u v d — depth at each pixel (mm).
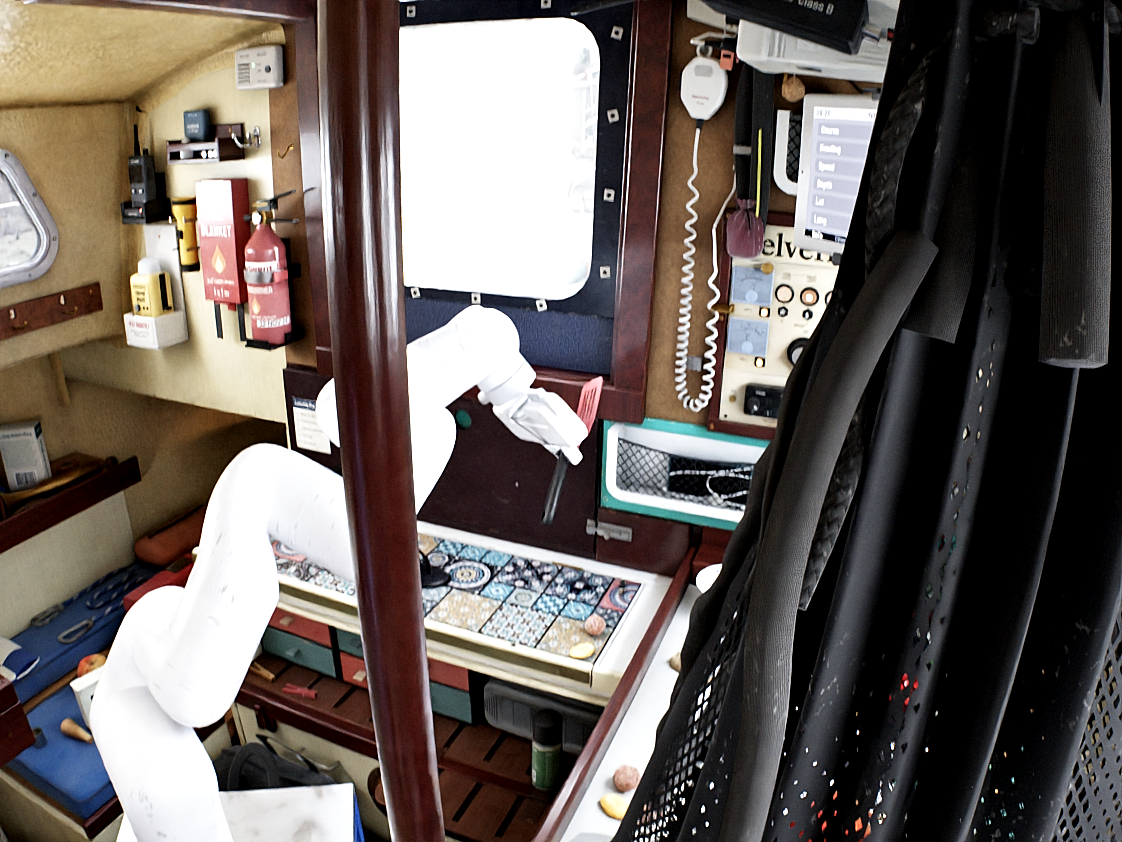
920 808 174
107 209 1587
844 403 121
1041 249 119
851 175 840
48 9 921
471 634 1218
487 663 1237
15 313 1430
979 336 127
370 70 306
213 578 653
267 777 1406
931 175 121
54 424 1959
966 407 132
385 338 349
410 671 414
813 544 141
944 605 146
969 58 115
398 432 369
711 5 687
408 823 454
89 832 1221
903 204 136
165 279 1609
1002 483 146
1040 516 128
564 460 1168
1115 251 118
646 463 1312
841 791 186
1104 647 137
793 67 832
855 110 816
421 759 439
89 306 1610
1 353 1433
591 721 1322
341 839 915
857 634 162
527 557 1482
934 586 146
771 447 191
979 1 112
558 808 827
